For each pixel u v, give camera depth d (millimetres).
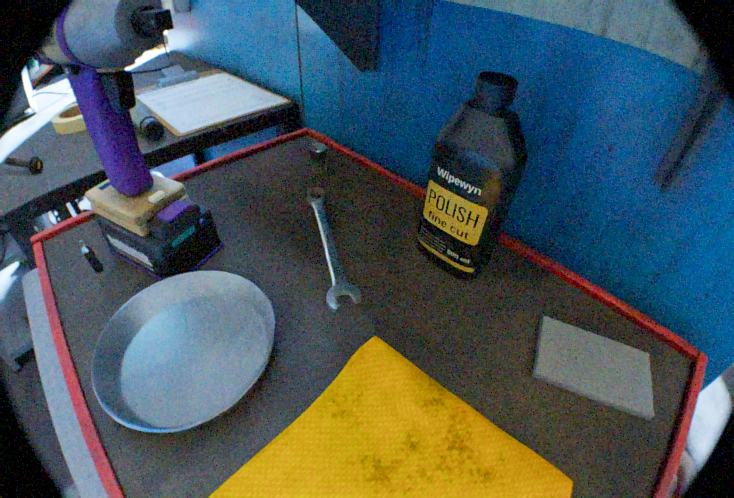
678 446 232
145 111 527
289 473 222
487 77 257
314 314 329
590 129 318
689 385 276
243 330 303
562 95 322
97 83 236
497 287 365
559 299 356
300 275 365
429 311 338
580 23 278
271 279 360
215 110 605
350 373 277
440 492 219
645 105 272
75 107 591
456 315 336
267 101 642
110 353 263
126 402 246
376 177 518
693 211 279
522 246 402
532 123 358
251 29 650
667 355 306
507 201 303
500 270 384
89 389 259
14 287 1284
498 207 301
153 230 309
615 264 360
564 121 333
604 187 333
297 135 600
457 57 383
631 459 237
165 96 662
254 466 224
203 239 357
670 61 240
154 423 238
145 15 182
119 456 224
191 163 2264
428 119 455
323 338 311
